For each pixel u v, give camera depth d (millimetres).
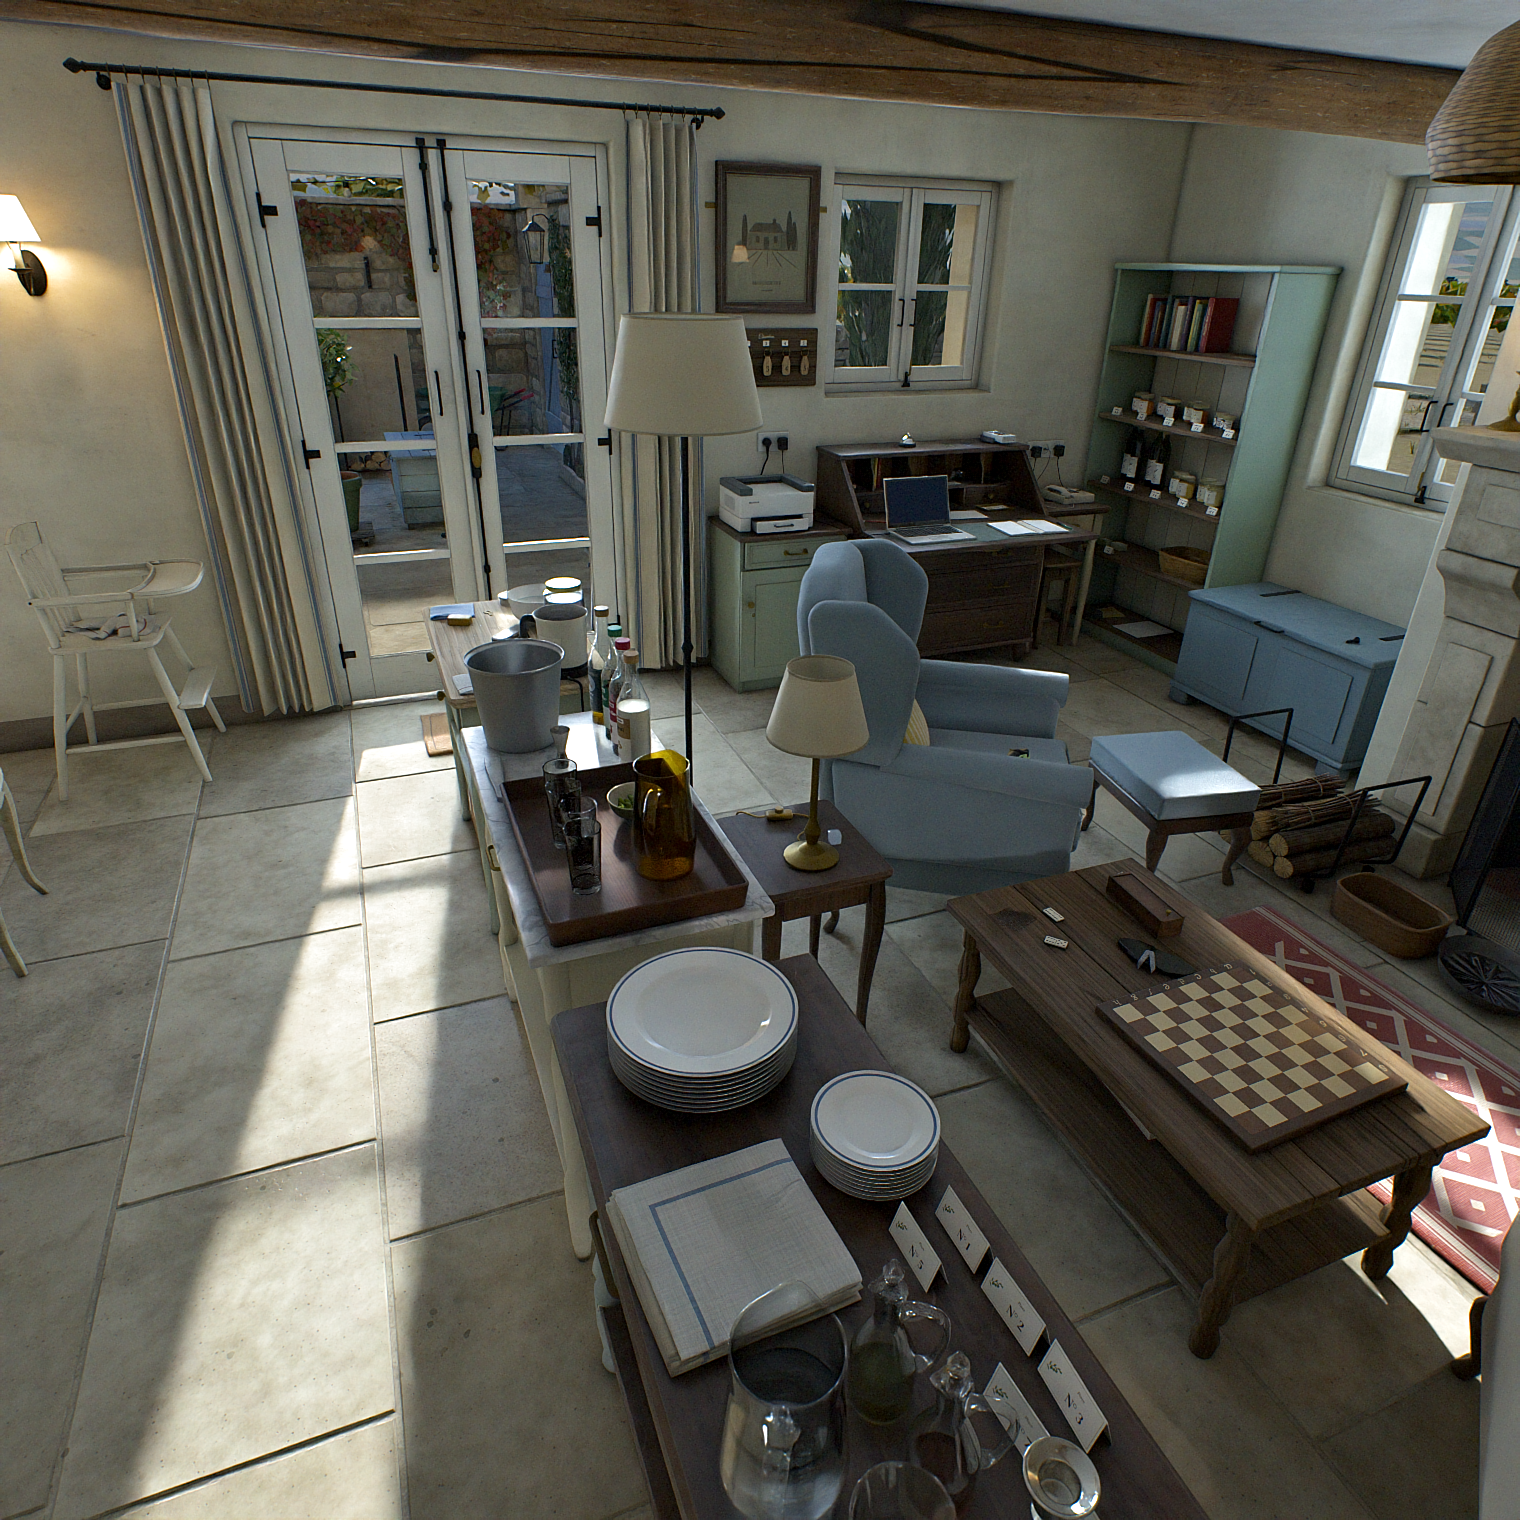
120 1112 2316
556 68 2421
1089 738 4256
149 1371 1784
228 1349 1822
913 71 2691
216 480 3711
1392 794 3368
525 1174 2182
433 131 3606
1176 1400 1772
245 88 3350
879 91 2713
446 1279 1955
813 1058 1402
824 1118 1222
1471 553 2906
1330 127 3308
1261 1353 1853
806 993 1526
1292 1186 1658
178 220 3338
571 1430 1708
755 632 4485
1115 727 4361
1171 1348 1858
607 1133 1275
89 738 3941
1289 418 4341
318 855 3315
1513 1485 1242
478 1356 1820
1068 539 4365
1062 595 5594
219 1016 2611
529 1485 1631
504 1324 1875
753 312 4261
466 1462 1660
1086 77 2873
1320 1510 1619
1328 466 4413
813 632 2537
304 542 3941
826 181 4173
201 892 3112
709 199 4034
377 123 3525
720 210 4038
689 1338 1009
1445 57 3185
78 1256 1984
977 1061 2517
